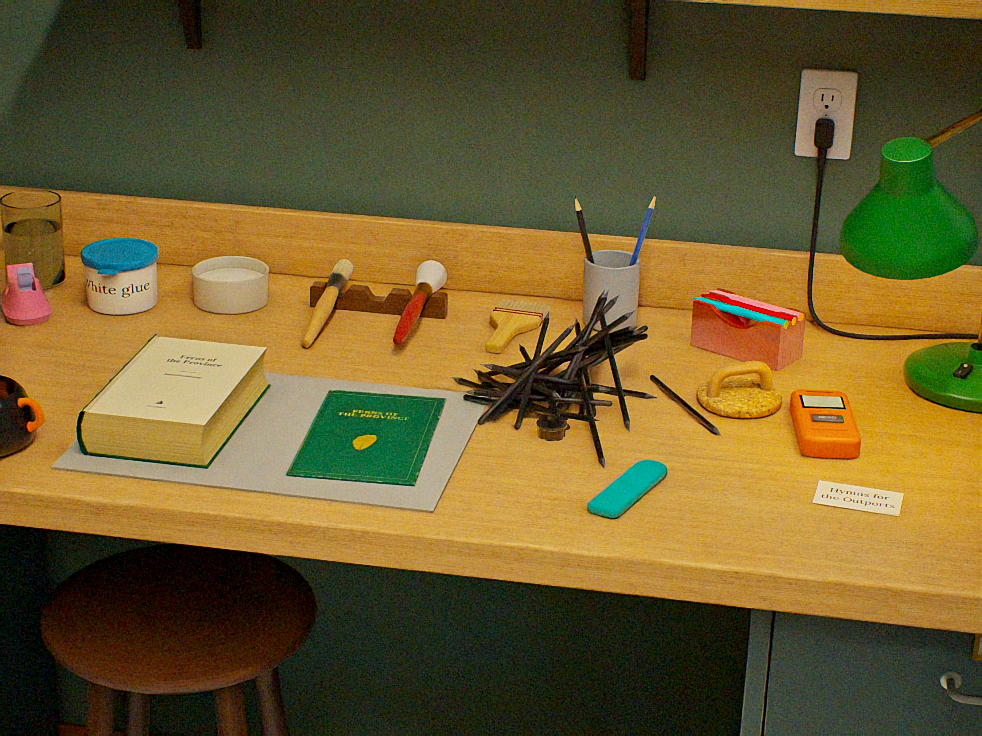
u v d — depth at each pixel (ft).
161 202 8.477
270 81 8.273
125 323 7.931
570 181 8.199
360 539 6.350
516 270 8.288
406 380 7.456
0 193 8.602
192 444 6.666
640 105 8.013
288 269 8.486
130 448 6.723
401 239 8.330
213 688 7.072
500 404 7.119
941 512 6.527
